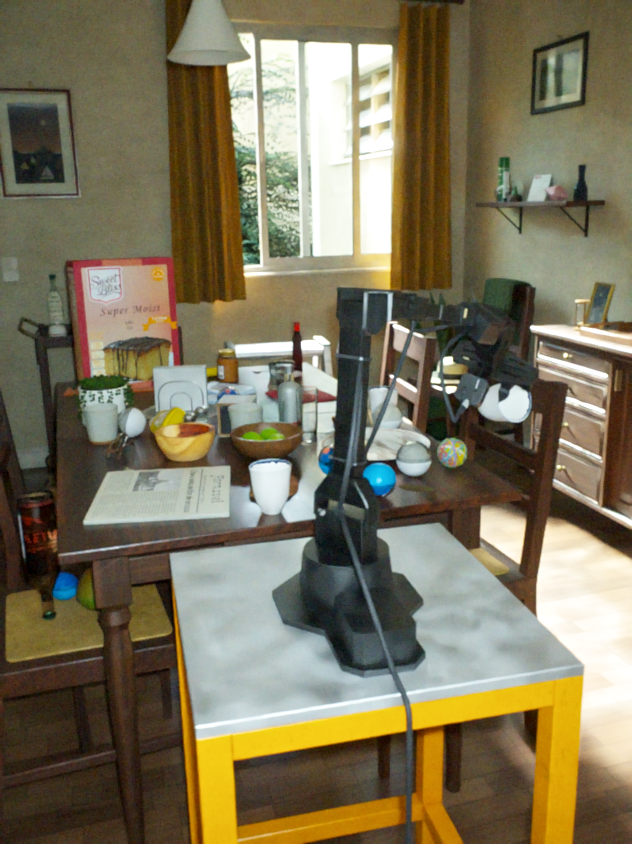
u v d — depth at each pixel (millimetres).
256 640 1064
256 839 1477
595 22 3454
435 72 4327
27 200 4009
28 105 3900
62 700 2256
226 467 1784
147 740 1740
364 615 1013
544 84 3835
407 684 959
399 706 948
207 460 1864
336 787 1894
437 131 4488
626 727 2084
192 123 4118
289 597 1160
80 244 4132
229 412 1965
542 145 3912
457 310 1212
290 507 1560
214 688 960
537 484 1891
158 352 2627
